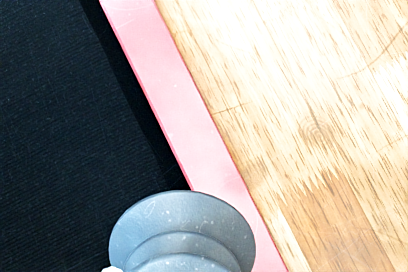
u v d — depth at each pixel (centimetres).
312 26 50.0
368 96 49.0
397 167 48.2
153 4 51.1
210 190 49.1
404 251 47.5
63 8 141.1
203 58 50.5
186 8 51.1
